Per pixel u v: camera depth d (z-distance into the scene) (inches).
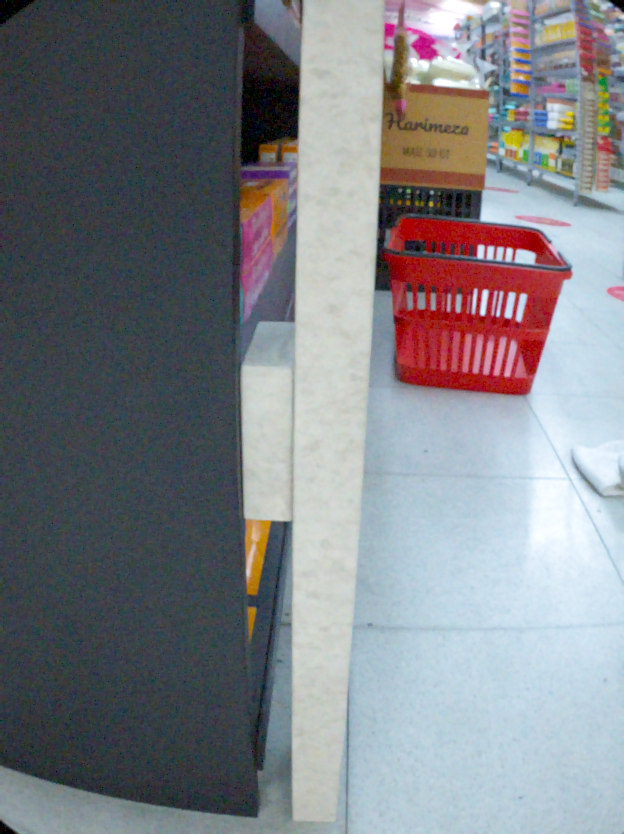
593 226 129.93
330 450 12.33
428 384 47.35
